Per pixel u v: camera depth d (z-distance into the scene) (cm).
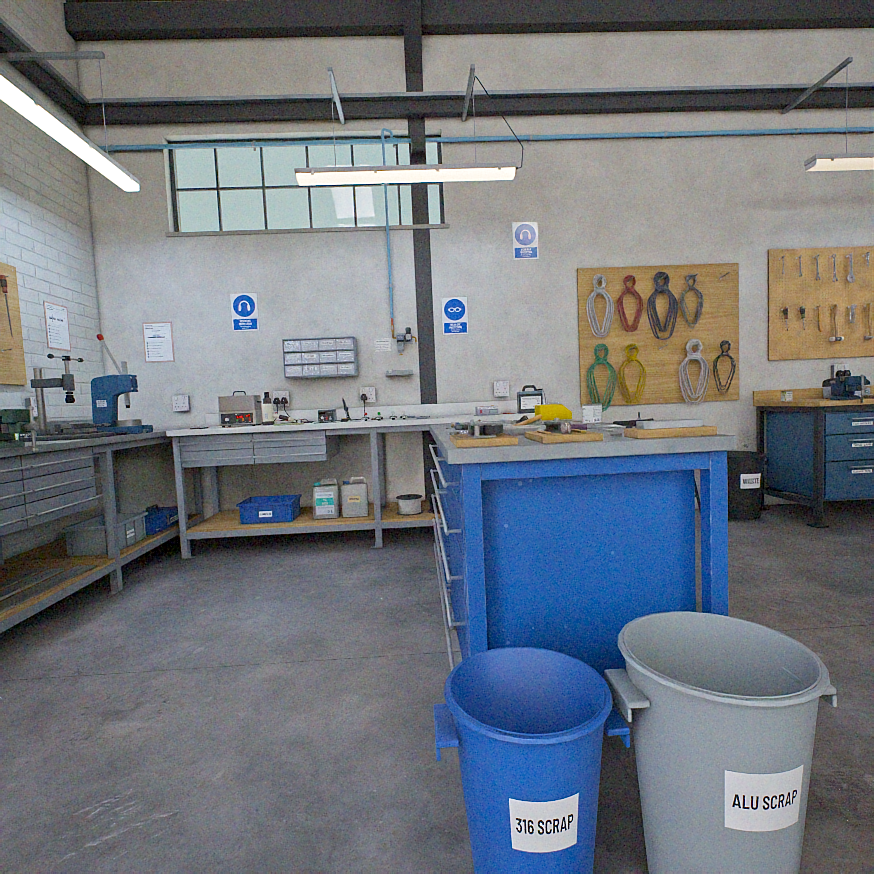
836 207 421.1
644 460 122.6
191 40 391.8
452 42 400.0
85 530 295.8
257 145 394.7
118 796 134.4
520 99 397.2
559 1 390.9
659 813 96.7
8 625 213.1
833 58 413.3
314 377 410.4
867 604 230.5
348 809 126.6
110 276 400.3
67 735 161.3
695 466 123.2
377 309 410.6
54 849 118.7
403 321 412.0
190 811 128.2
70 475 255.5
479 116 404.5
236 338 407.3
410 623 232.1
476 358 416.4
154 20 379.5
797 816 88.1
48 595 236.9
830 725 149.7
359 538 385.1
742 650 110.9
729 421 428.7
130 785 138.2
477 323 414.7
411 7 369.4
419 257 408.6
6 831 124.6
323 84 397.9
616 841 114.1
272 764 143.9
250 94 396.1
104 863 114.4
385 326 411.7
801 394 419.6
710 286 419.0
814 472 359.5
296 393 412.1
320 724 161.1
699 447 120.9
